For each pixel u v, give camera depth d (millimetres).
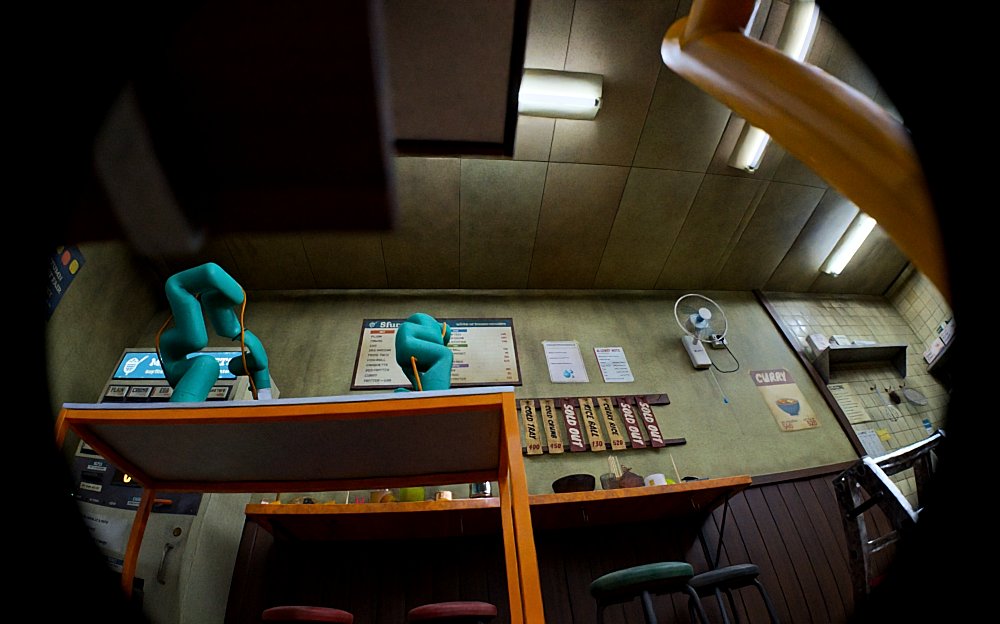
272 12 119
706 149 2012
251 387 1441
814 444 2003
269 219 180
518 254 2436
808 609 1440
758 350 2449
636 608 1450
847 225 2449
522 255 2444
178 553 1103
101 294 1795
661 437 1943
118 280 1925
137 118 116
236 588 1366
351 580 1445
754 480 1826
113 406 815
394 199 185
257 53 128
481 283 2584
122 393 1442
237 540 1445
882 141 235
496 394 879
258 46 127
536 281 2614
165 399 1458
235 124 146
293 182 168
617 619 1421
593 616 1425
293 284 2447
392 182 179
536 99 1698
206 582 1200
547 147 1953
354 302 2442
